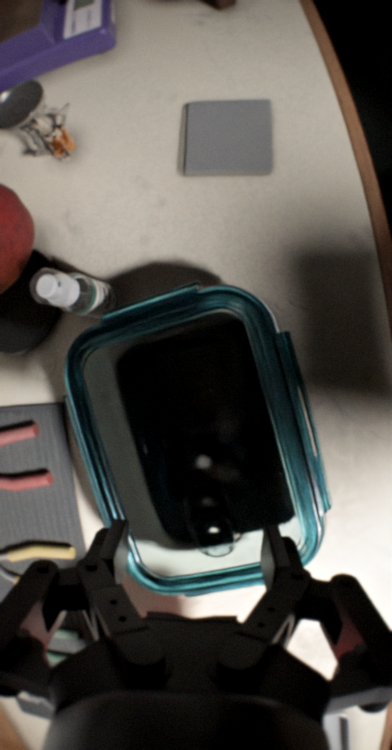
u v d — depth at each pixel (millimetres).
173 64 339
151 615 130
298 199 330
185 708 66
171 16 336
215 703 69
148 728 61
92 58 352
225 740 59
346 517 336
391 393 326
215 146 334
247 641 109
